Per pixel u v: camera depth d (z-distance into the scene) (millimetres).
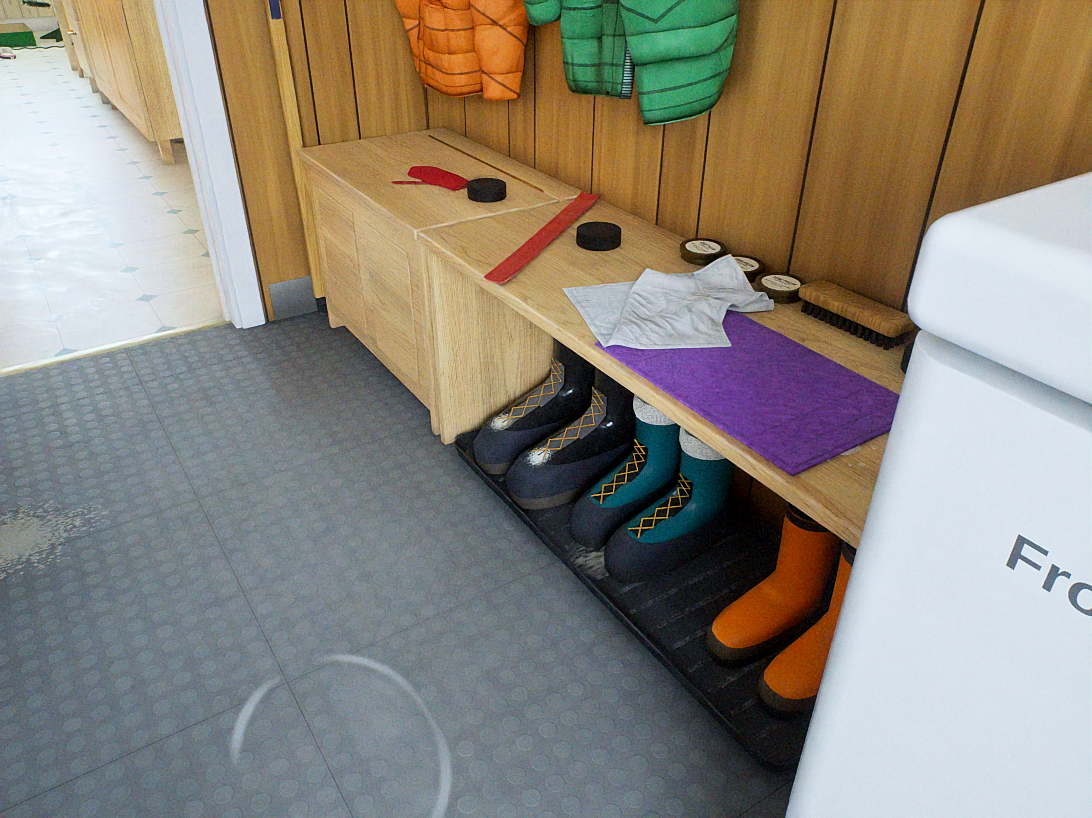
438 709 1160
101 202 2951
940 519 412
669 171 1433
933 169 1029
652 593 1346
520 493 1498
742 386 1016
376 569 1394
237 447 1690
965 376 378
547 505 1518
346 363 1986
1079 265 325
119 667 1219
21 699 1171
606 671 1218
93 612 1309
